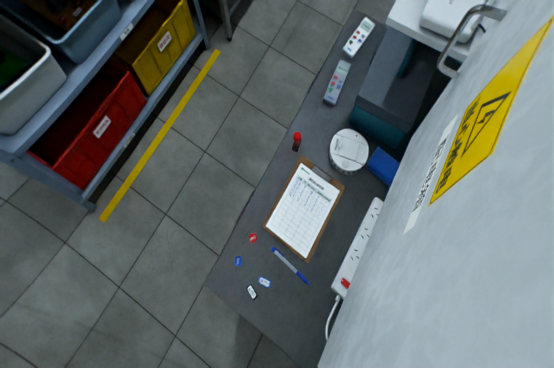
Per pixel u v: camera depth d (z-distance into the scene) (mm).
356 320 367
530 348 109
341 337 411
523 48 250
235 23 2279
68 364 1630
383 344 239
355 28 1169
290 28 2260
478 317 139
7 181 1926
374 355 249
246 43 2225
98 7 1440
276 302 881
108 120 1719
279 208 959
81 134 1607
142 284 1735
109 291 1728
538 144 161
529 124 179
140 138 2007
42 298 1726
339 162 975
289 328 861
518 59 246
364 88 927
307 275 902
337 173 997
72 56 1439
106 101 1665
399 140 969
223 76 2144
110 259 1779
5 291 1744
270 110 2060
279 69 2156
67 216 1858
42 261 1783
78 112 1907
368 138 1033
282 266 911
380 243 432
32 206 1879
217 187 1901
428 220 266
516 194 155
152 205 1871
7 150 1357
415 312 206
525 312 117
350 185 984
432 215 262
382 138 1005
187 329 1663
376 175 986
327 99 1061
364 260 502
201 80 2134
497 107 234
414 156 485
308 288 892
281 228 940
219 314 1683
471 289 153
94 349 1645
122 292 1725
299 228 939
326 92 1069
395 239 354
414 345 186
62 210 1869
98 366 1622
